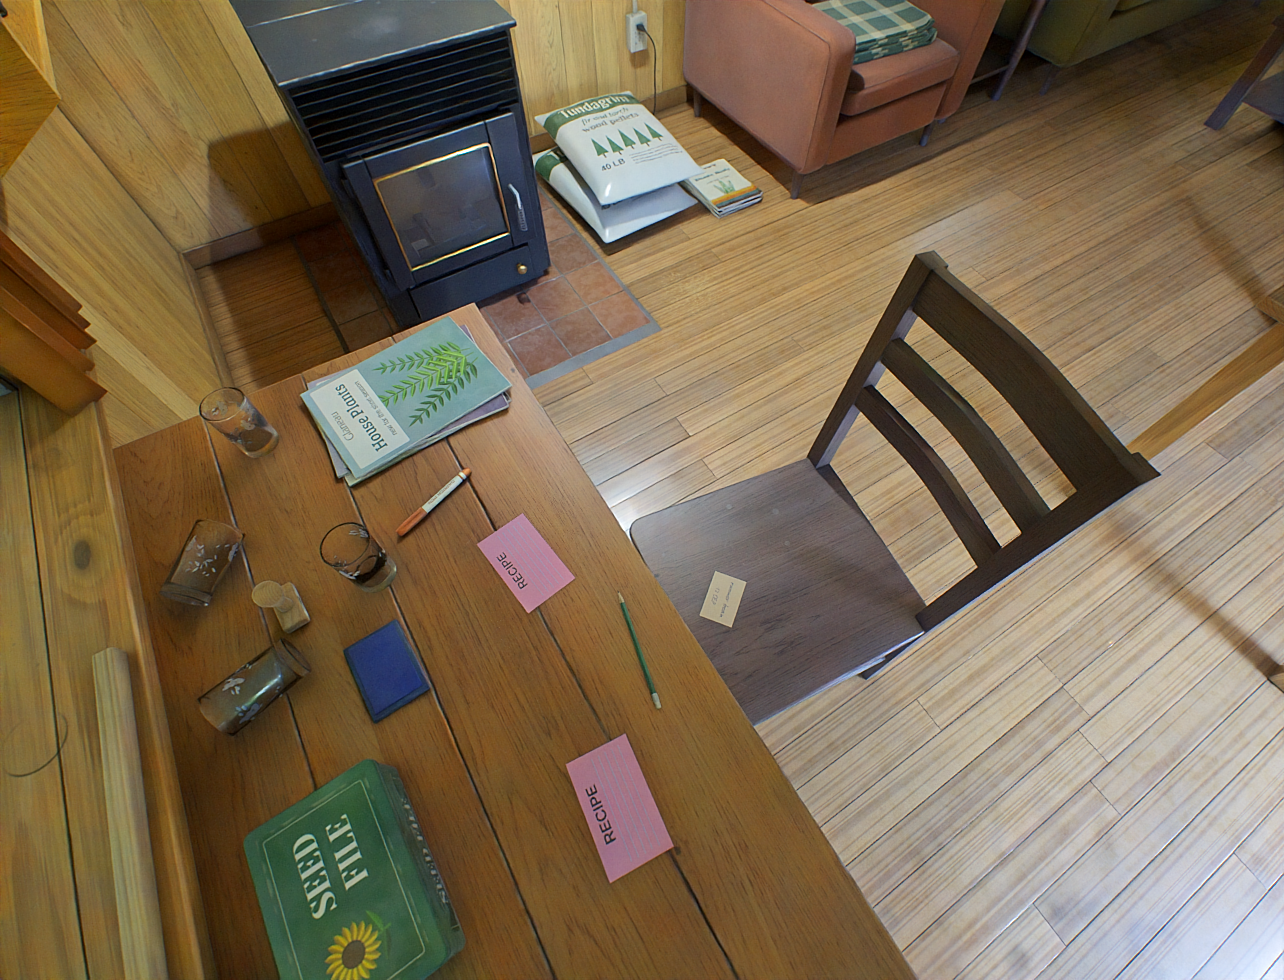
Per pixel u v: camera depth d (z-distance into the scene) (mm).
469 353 1008
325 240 2271
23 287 835
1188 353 2015
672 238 2299
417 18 1477
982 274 2206
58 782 623
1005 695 1455
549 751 713
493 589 814
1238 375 1243
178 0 1686
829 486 1225
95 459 822
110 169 1877
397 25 1458
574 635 783
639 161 2138
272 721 729
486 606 802
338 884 584
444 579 821
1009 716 1430
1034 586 1596
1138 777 1367
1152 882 1267
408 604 803
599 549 845
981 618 1551
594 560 836
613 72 2506
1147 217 2375
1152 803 1341
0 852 591
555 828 673
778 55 2069
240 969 611
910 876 1269
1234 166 2546
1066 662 1496
